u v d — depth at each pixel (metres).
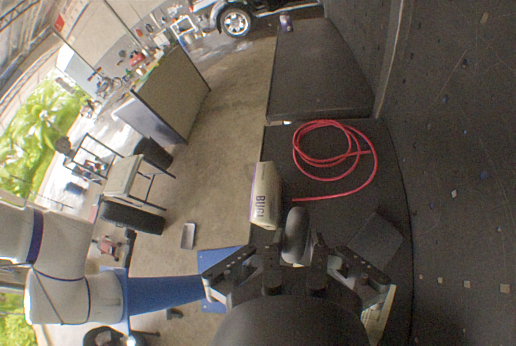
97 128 4.568
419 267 0.179
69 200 3.069
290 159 0.351
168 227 1.523
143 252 1.491
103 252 1.526
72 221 0.283
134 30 5.600
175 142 1.931
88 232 0.330
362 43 0.348
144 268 1.402
